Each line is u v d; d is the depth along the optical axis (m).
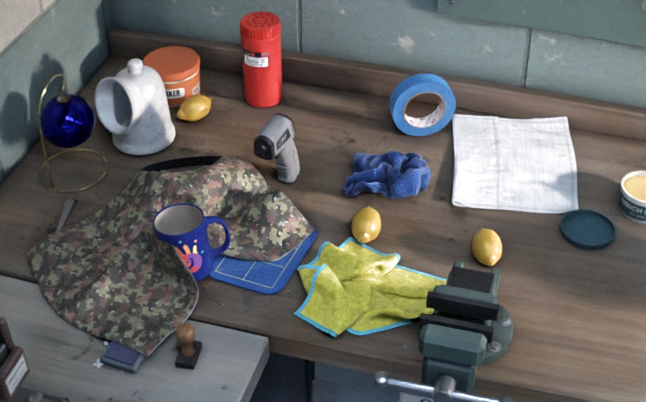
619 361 1.468
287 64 2.034
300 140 1.905
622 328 1.520
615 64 1.847
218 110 1.986
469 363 1.328
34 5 1.813
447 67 1.964
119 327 1.517
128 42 2.115
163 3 2.063
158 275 1.618
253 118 1.963
